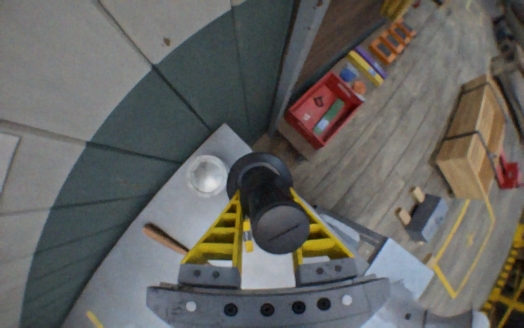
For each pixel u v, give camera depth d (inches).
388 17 17.44
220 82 14.64
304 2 10.47
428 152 60.33
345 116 46.10
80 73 4.59
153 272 18.48
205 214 19.63
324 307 3.08
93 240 14.05
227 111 20.99
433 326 10.89
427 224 46.84
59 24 2.59
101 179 10.22
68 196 7.83
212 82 13.69
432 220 47.10
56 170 6.04
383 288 3.27
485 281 59.59
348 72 47.31
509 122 71.19
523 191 69.09
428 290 56.13
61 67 3.67
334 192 56.14
